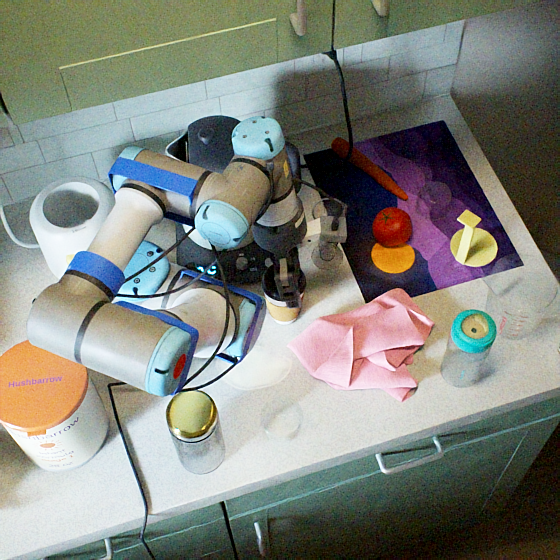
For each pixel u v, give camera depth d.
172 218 1.060
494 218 1.428
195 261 1.366
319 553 1.738
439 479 1.563
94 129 1.379
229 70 0.924
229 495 1.207
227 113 1.443
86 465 1.209
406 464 1.325
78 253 0.967
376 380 1.246
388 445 1.242
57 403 1.086
